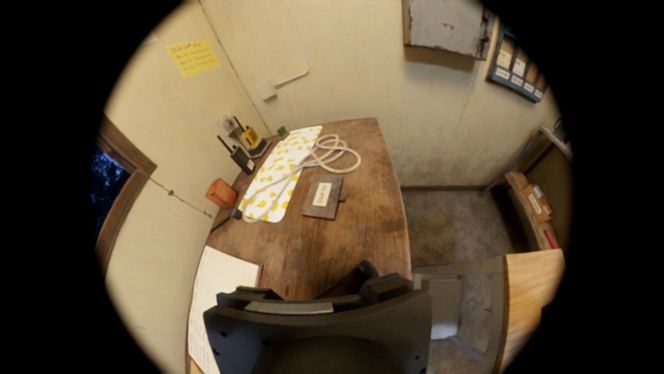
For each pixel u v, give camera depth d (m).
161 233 0.163
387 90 0.419
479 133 0.411
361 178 0.296
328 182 0.289
